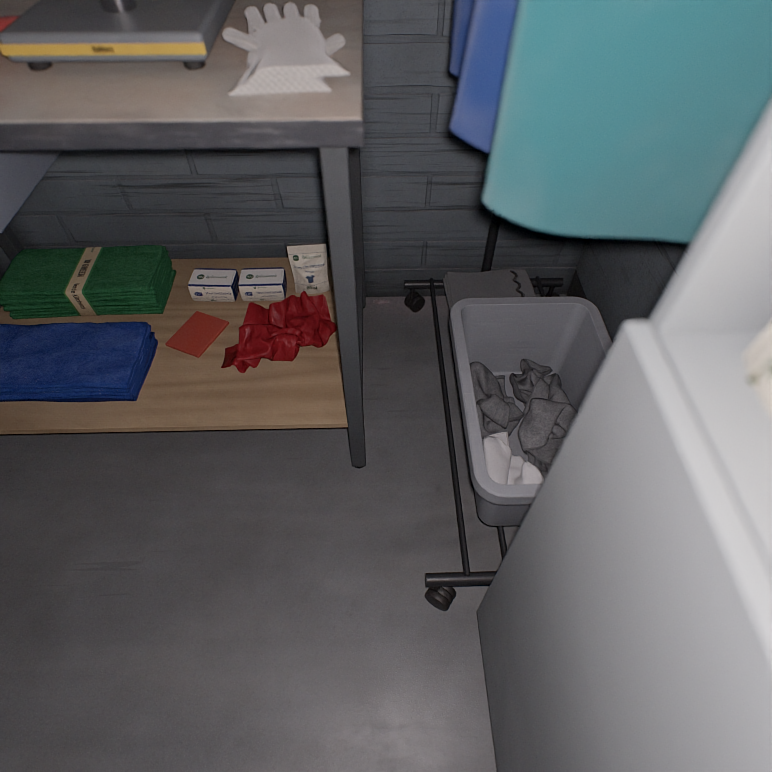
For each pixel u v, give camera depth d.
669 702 0.333
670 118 0.421
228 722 0.947
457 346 1.058
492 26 0.476
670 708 0.332
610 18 0.371
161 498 1.226
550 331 1.201
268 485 1.248
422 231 1.474
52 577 1.110
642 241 1.199
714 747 0.288
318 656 1.016
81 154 1.272
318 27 0.739
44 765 0.907
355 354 0.940
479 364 1.206
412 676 0.995
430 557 1.139
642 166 0.456
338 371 1.224
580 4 0.366
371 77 1.153
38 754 0.917
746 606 0.261
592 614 0.452
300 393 1.183
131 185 1.341
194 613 1.065
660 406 0.337
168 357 1.251
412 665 1.006
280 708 0.961
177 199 1.376
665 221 0.505
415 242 1.503
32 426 1.125
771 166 0.274
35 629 1.045
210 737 0.933
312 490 1.240
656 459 0.343
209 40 0.656
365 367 1.482
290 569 1.122
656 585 0.346
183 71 0.662
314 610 1.069
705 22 0.367
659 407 0.338
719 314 0.360
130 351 1.170
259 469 1.275
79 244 1.482
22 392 1.118
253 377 1.212
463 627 1.050
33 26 0.635
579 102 0.415
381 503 1.219
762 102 0.409
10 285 1.274
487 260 1.471
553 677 0.558
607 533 0.419
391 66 1.137
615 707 0.410
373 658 1.014
